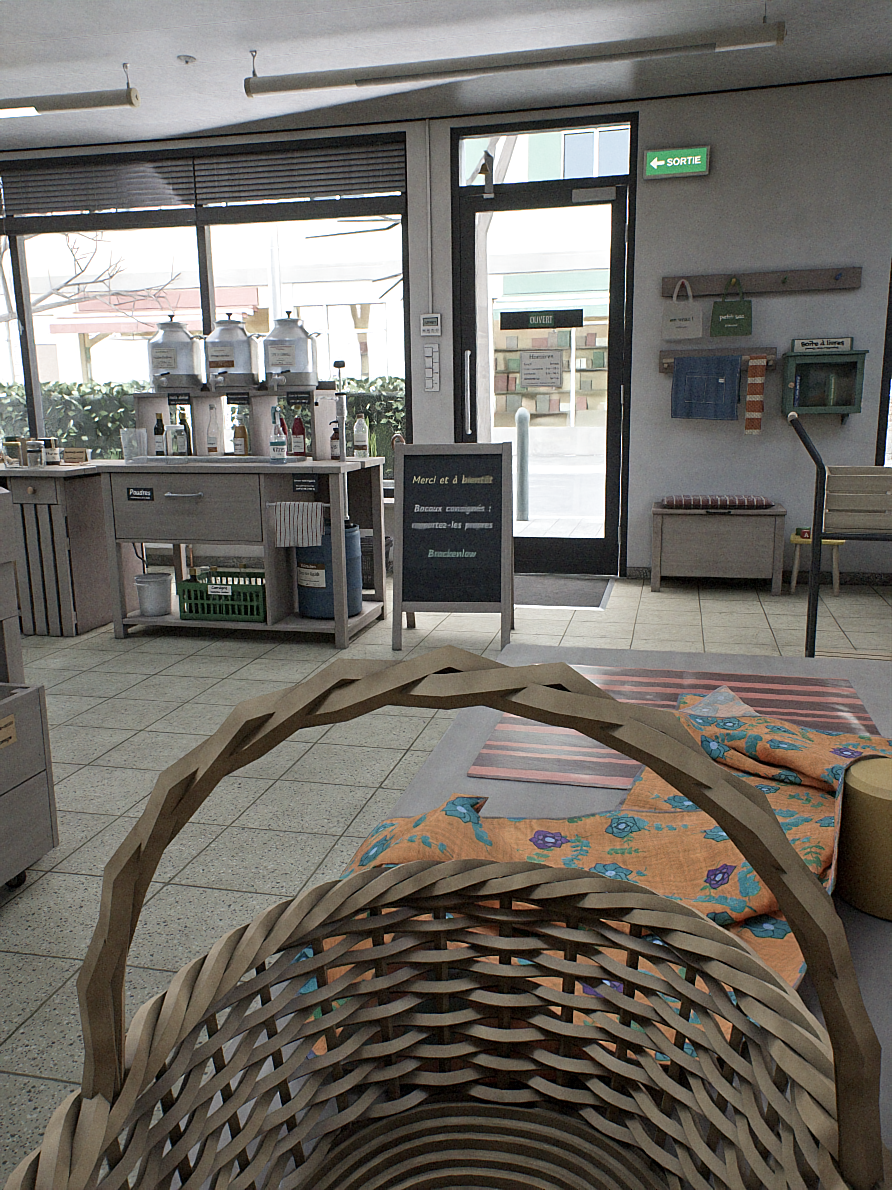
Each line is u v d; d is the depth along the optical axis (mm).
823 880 582
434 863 407
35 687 2086
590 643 4153
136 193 5879
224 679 3704
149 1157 299
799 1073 283
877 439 5208
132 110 5171
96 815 2509
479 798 550
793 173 5005
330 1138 380
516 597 5095
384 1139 382
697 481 5408
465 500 4073
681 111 5071
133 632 4485
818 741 807
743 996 325
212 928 1964
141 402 4494
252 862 2237
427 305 5572
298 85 4274
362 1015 392
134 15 3920
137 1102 297
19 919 2017
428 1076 401
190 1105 323
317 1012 445
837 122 4917
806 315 5117
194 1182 313
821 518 3130
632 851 613
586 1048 391
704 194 5120
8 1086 1533
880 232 4965
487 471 4065
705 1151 338
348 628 4153
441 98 5013
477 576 4058
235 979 339
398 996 409
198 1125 320
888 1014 461
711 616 4621
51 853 2305
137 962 1853
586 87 4883
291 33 4114
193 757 252
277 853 2279
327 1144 377
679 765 226
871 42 4380
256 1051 355
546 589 5293
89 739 3073
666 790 712
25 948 1911
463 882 397
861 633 4257
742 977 326
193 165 5800
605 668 1037
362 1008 406
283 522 4078
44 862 2261
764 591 5181
